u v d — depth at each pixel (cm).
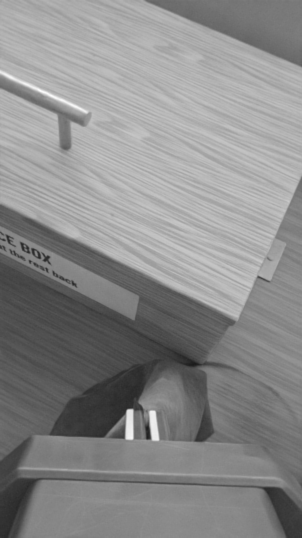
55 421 38.7
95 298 41.3
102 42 44.0
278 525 14.6
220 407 41.1
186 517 14.6
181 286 33.3
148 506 15.0
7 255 42.7
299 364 43.8
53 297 44.1
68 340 42.4
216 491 16.0
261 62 45.1
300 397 42.3
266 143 40.4
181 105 41.4
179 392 33.1
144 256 34.1
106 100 40.7
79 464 16.5
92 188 36.3
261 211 37.1
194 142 39.6
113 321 43.7
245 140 40.3
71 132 36.8
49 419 39.2
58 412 39.5
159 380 33.2
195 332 37.6
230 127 40.8
